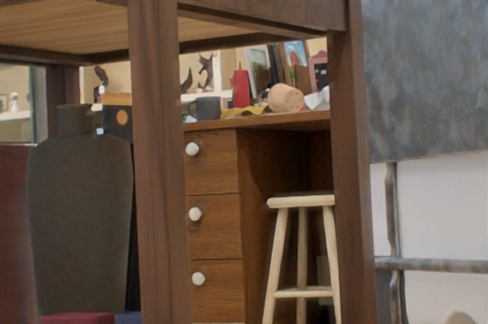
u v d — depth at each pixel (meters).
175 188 1.418
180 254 1.419
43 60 1.971
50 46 1.920
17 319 2.067
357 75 1.825
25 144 2.111
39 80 2.150
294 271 4.702
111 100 5.870
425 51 2.449
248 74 5.090
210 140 4.462
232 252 4.416
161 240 1.405
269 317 4.370
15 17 1.627
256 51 5.165
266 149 4.582
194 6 1.573
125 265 1.865
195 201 4.490
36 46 1.912
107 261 1.846
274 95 4.359
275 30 1.768
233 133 4.417
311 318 4.791
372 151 2.660
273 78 5.002
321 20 1.754
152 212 1.411
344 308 1.819
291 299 4.671
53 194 1.879
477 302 2.378
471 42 2.302
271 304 4.375
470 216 2.391
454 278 2.449
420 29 2.464
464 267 2.355
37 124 2.145
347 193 1.818
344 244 1.819
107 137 1.875
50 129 2.075
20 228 2.087
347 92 1.819
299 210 4.554
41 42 1.871
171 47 1.428
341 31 1.811
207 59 7.460
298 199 4.312
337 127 1.826
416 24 2.477
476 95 2.293
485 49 2.262
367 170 1.834
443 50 2.390
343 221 1.820
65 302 1.848
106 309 1.842
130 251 5.703
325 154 4.819
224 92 7.282
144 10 1.418
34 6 1.551
